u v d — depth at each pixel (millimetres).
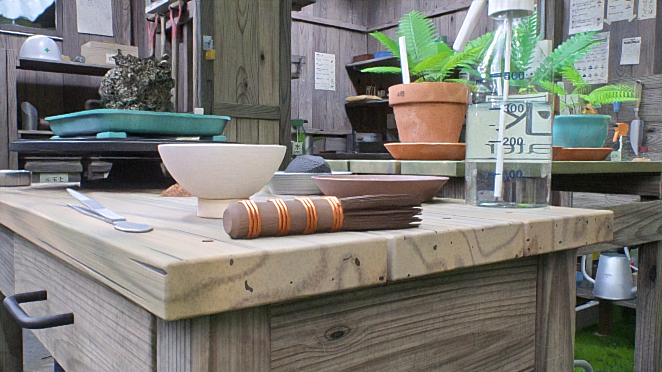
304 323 313
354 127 4884
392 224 335
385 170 741
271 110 2446
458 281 395
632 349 2315
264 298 261
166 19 3125
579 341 2375
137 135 767
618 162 899
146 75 775
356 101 4678
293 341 309
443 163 666
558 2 2271
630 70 3201
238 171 376
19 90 3283
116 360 342
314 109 4608
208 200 395
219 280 246
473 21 483
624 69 3227
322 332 321
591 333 2491
